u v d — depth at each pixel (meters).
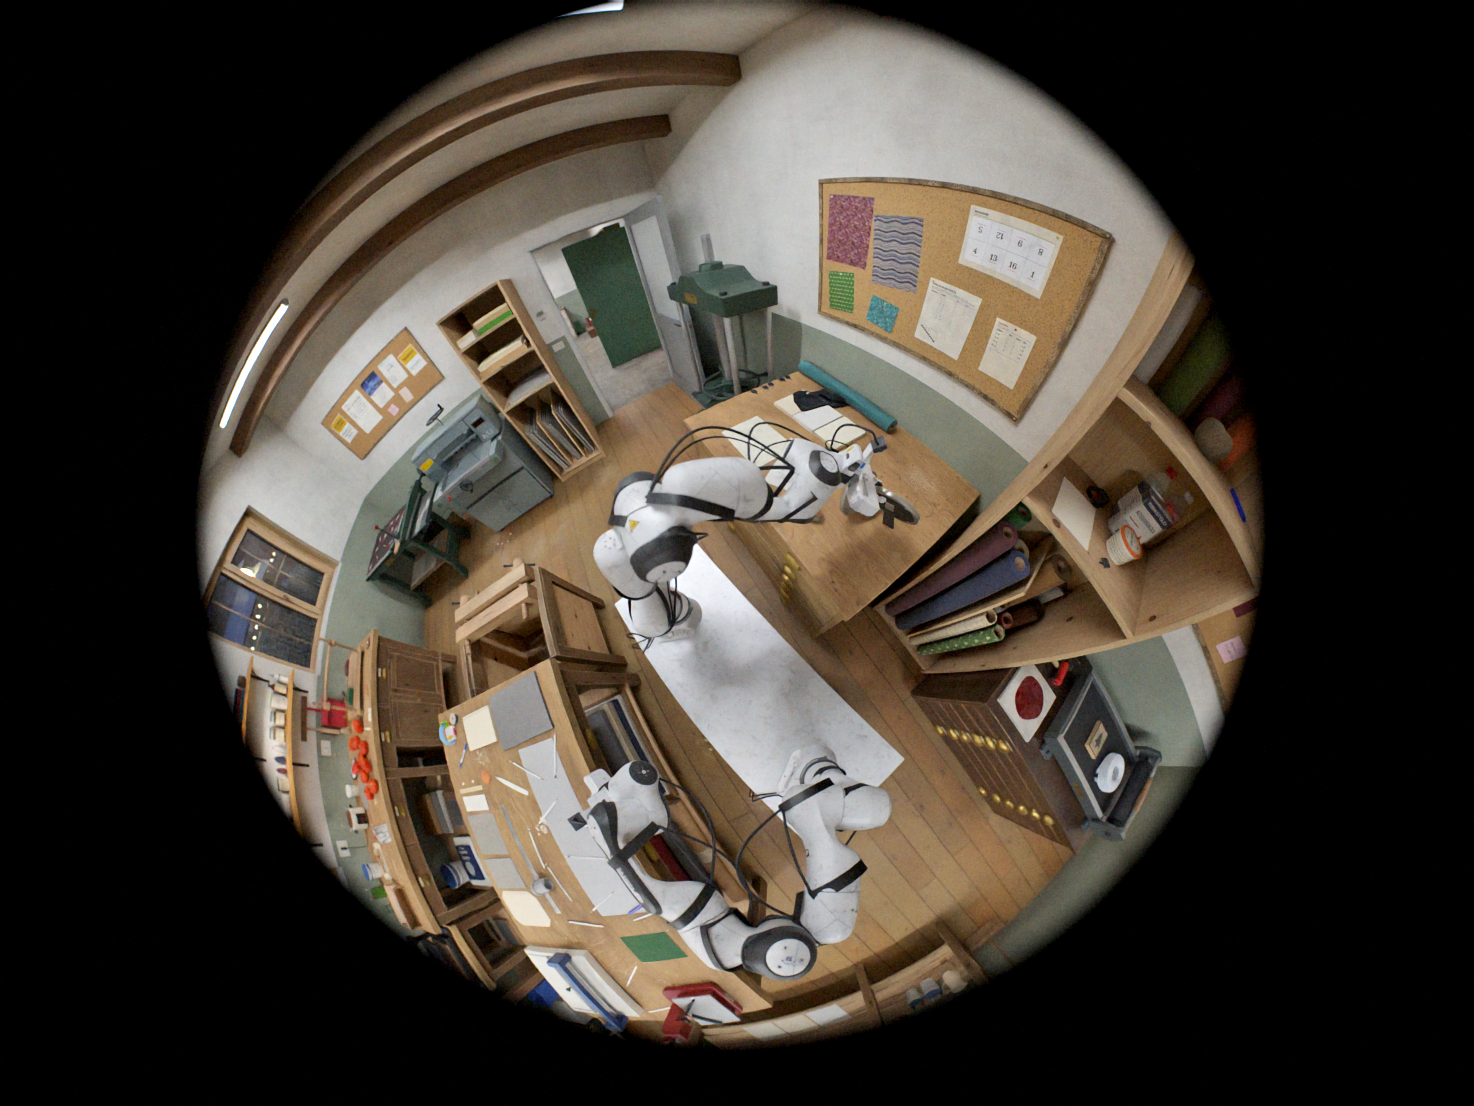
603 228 2.349
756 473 0.466
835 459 0.606
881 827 0.862
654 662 0.930
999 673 0.706
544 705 0.744
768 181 0.765
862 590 0.829
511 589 1.178
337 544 1.097
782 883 0.748
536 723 0.707
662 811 0.382
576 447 2.638
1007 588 0.706
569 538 2.227
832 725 0.735
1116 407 0.285
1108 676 0.417
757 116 0.453
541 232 1.266
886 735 1.177
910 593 1.200
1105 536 0.349
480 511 2.083
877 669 1.397
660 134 0.759
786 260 1.106
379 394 1.218
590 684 1.049
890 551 0.881
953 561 0.863
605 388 3.584
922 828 0.786
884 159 0.374
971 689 0.784
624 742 1.048
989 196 0.248
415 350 1.263
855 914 0.151
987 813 0.693
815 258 0.962
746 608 0.998
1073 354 0.348
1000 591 0.744
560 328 2.041
